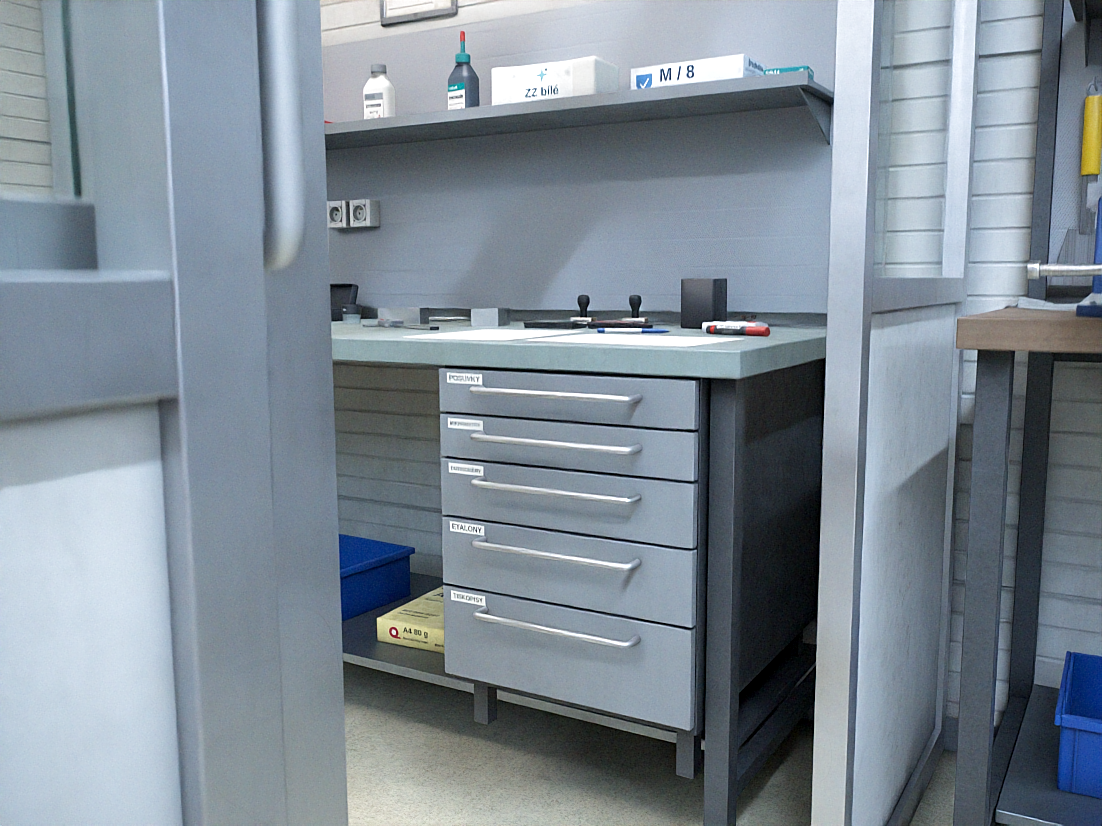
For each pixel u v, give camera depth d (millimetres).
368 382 2720
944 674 1994
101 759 372
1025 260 1872
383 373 2690
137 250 379
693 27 2099
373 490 2757
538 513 1603
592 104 1993
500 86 2149
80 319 339
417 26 2502
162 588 390
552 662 1623
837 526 1298
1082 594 1889
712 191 2164
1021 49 1834
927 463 1758
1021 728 1714
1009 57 1852
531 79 2113
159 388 368
